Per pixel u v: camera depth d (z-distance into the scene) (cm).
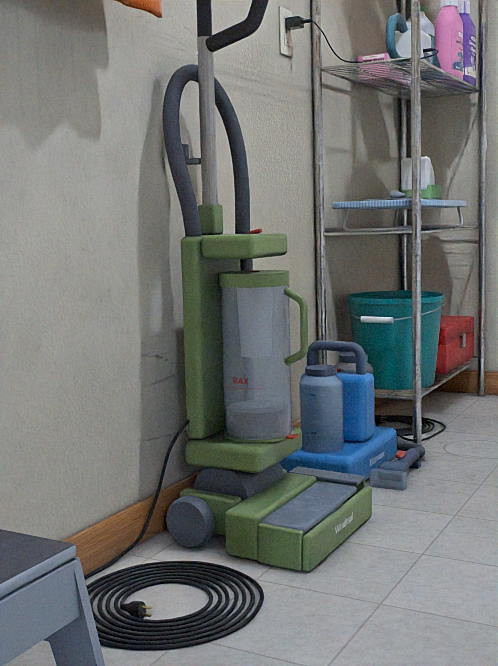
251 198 204.6
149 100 166.4
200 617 134.7
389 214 292.0
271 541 154.1
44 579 100.3
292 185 224.2
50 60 141.4
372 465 204.5
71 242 147.8
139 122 163.8
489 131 286.2
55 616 102.3
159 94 169.3
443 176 295.5
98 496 157.0
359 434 204.3
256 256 159.6
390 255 294.5
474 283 295.2
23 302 138.0
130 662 122.4
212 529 163.1
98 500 157.0
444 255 298.9
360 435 204.3
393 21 222.5
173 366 177.4
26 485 140.2
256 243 158.8
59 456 147.1
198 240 162.7
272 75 211.8
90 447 154.4
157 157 169.5
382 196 285.2
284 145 219.1
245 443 164.6
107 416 158.5
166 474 176.6
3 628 94.7
